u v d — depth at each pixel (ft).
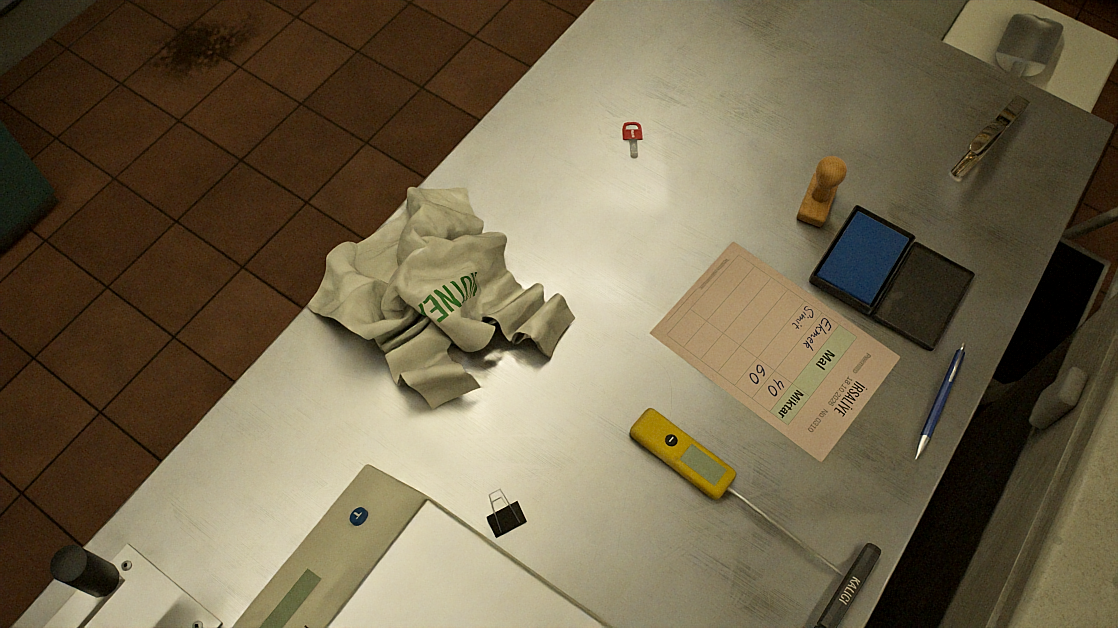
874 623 4.235
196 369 6.006
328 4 7.582
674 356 3.003
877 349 3.019
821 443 2.863
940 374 2.980
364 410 2.903
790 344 3.025
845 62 3.619
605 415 2.903
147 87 7.146
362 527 2.476
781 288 3.125
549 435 2.870
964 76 3.593
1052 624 2.606
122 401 5.893
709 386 2.953
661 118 3.472
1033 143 3.439
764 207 3.284
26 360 6.023
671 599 2.636
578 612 2.269
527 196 3.297
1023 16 4.491
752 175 3.351
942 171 3.370
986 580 3.068
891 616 4.011
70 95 7.105
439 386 2.858
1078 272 5.535
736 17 3.727
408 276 2.851
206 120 6.992
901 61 3.626
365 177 6.748
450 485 2.791
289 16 7.515
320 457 2.828
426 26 7.470
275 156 6.833
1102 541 2.721
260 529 2.720
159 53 7.316
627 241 3.210
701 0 3.771
